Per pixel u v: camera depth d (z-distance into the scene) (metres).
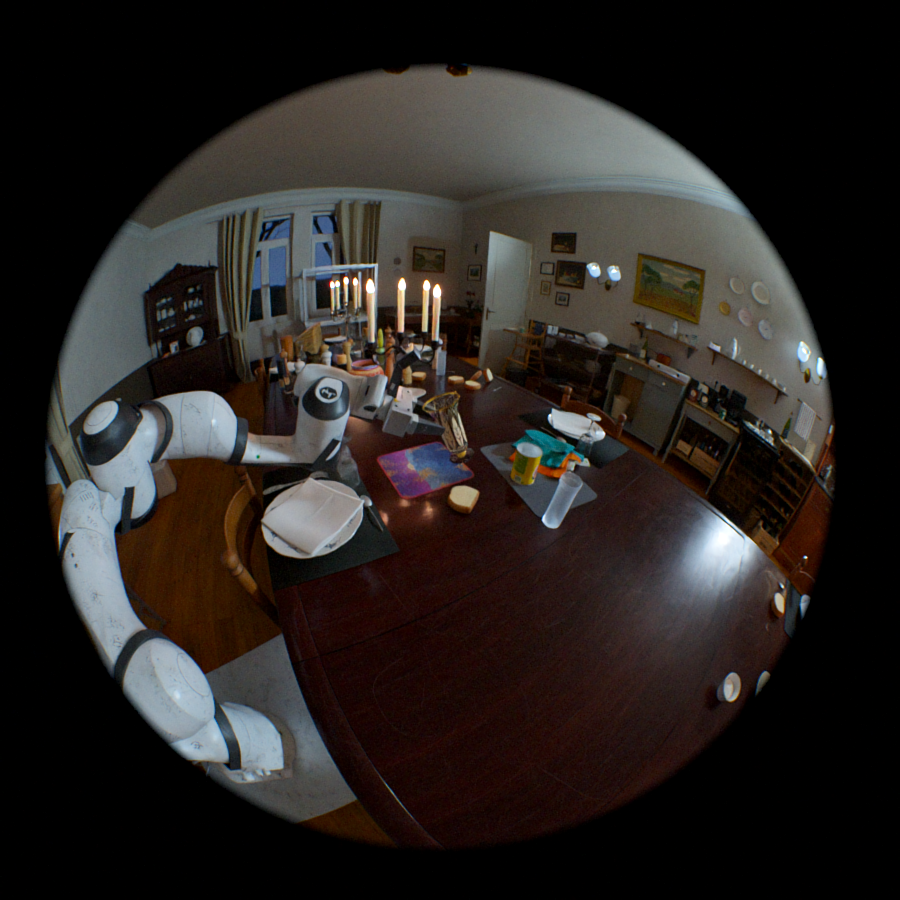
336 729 0.262
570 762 0.203
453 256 4.759
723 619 0.347
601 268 2.603
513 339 4.192
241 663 0.359
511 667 0.379
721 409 1.644
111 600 0.096
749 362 1.385
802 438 0.896
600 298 2.817
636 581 0.509
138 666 0.069
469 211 4.074
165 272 2.079
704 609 0.394
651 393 2.358
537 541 0.630
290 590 0.476
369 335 0.874
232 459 0.390
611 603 0.471
